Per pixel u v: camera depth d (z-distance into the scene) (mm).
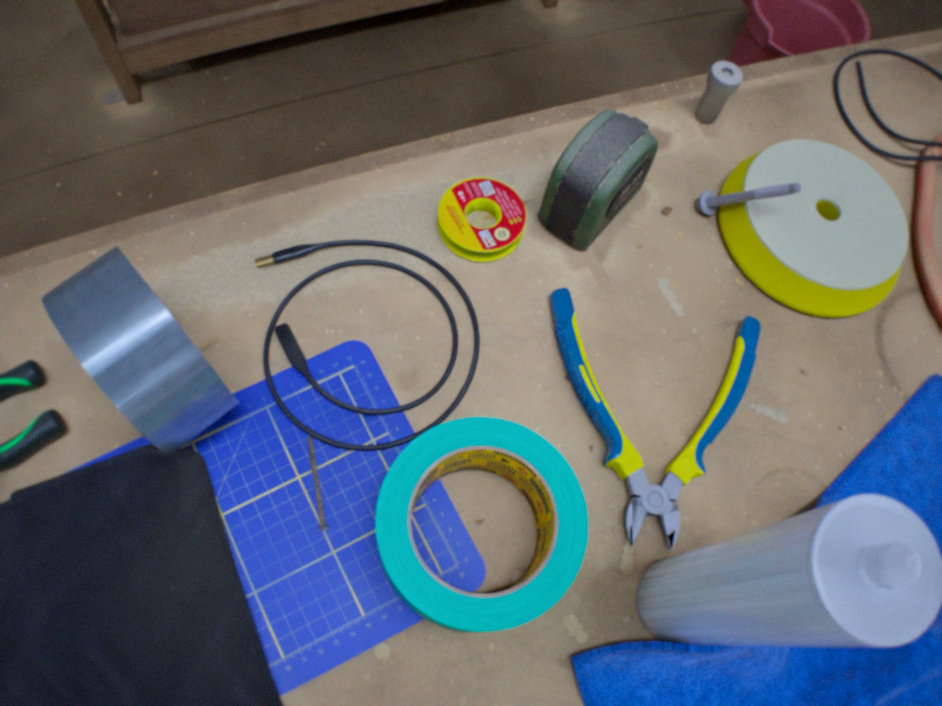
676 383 448
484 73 1679
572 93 1670
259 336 443
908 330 475
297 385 429
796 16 1644
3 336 432
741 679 367
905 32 1873
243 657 360
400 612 380
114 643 360
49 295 336
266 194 487
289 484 404
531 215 492
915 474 427
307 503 400
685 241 492
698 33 1791
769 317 472
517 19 1763
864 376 458
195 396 346
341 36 1703
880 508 219
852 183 485
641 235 491
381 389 431
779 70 570
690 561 326
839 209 476
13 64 1620
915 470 428
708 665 364
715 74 494
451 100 1637
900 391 455
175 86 1611
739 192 466
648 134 442
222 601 372
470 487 413
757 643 274
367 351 440
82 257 458
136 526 386
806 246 460
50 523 383
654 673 367
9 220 1440
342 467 410
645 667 366
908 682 345
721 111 545
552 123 528
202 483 397
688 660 362
